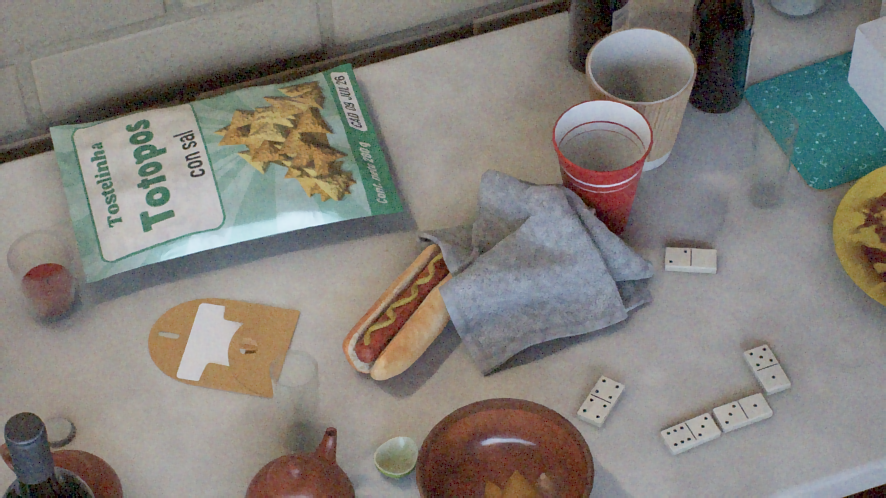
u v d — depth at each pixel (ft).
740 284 6.915
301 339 6.814
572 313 6.789
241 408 6.658
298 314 6.867
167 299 6.921
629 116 6.884
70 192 7.066
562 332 6.748
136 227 6.906
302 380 6.718
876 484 6.566
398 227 7.084
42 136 7.410
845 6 7.660
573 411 6.628
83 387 6.717
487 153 7.273
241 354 6.768
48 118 7.355
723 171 7.205
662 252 7.000
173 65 7.372
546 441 6.435
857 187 7.068
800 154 7.233
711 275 6.939
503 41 7.588
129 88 7.380
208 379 6.716
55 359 6.785
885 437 6.551
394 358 6.589
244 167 6.987
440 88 7.458
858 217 7.004
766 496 6.434
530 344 6.706
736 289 6.903
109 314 6.888
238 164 6.988
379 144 7.170
